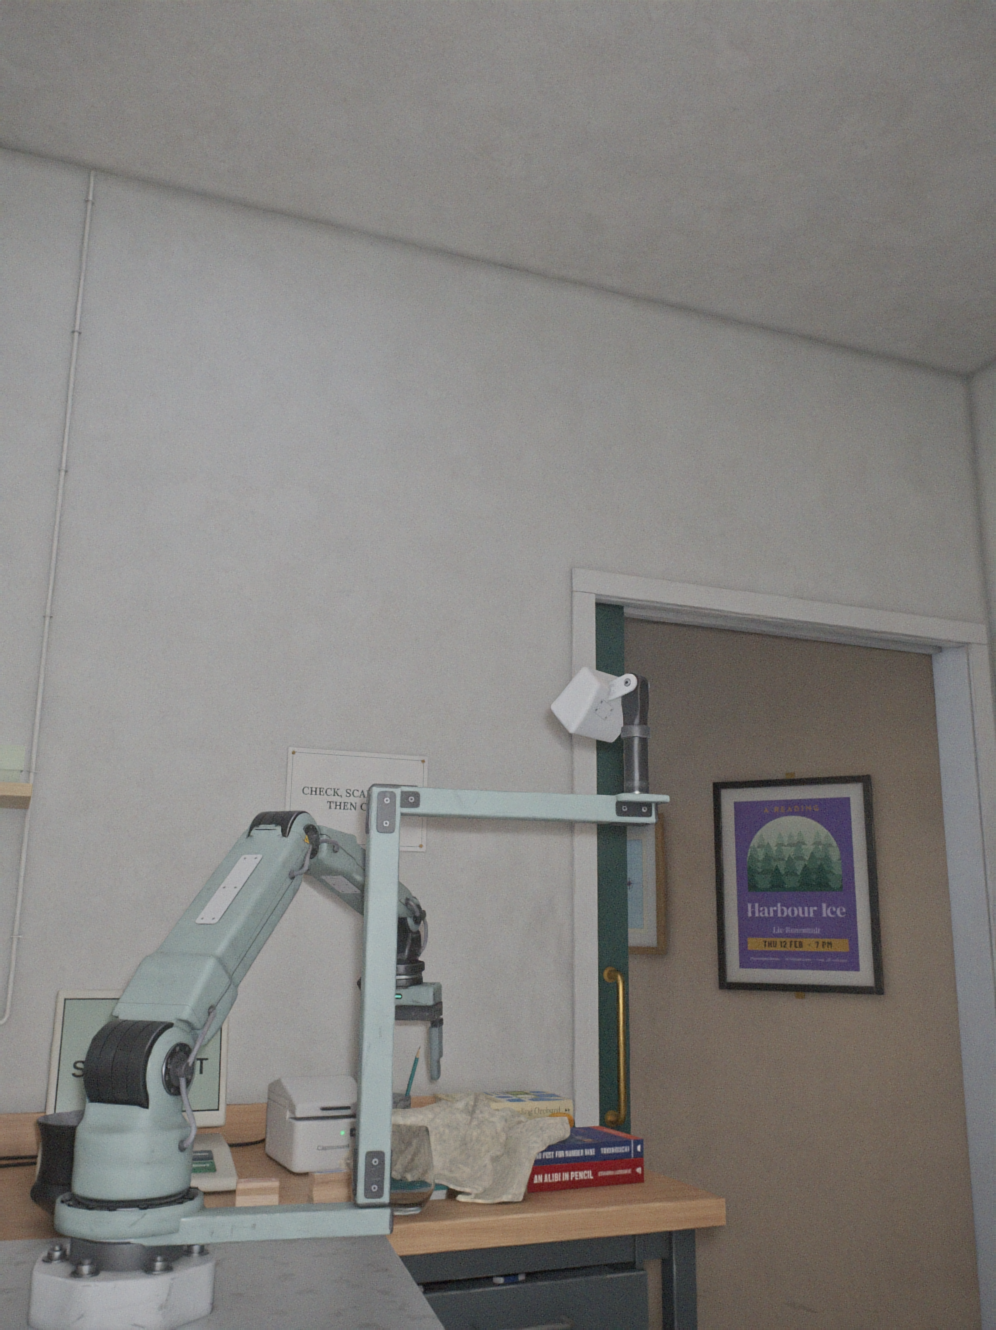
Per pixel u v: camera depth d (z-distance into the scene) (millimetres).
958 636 3134
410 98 2272
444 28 2095
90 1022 1926
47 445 2342
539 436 2782
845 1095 3410
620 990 2549
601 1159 1864
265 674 2414
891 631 3050
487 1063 2423
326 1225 1136
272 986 2292
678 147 2404
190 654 2364
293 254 2635
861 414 3184
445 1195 1757
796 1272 3372
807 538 3025
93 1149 1109
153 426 2432
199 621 2385
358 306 2670
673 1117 3651
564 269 2850
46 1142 1566
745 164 2454
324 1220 1136
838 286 2910
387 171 2491
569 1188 1830
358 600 2524
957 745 3147
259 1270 1253
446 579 2613
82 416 2380
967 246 2736
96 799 2240
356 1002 2347
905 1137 3324
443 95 2263
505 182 2523
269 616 2442
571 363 2859
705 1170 3562
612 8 2045
